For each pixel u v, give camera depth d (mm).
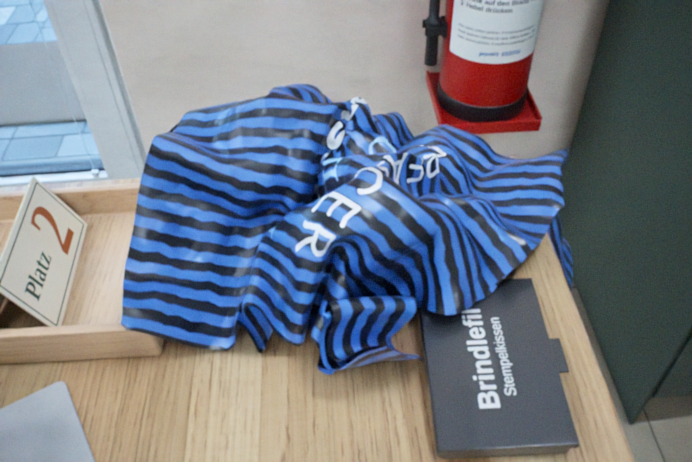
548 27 1183
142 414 370
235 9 1122
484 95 1070
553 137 1372
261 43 1173
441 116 1106
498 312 397
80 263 449
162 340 402
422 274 395
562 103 1310
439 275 377
